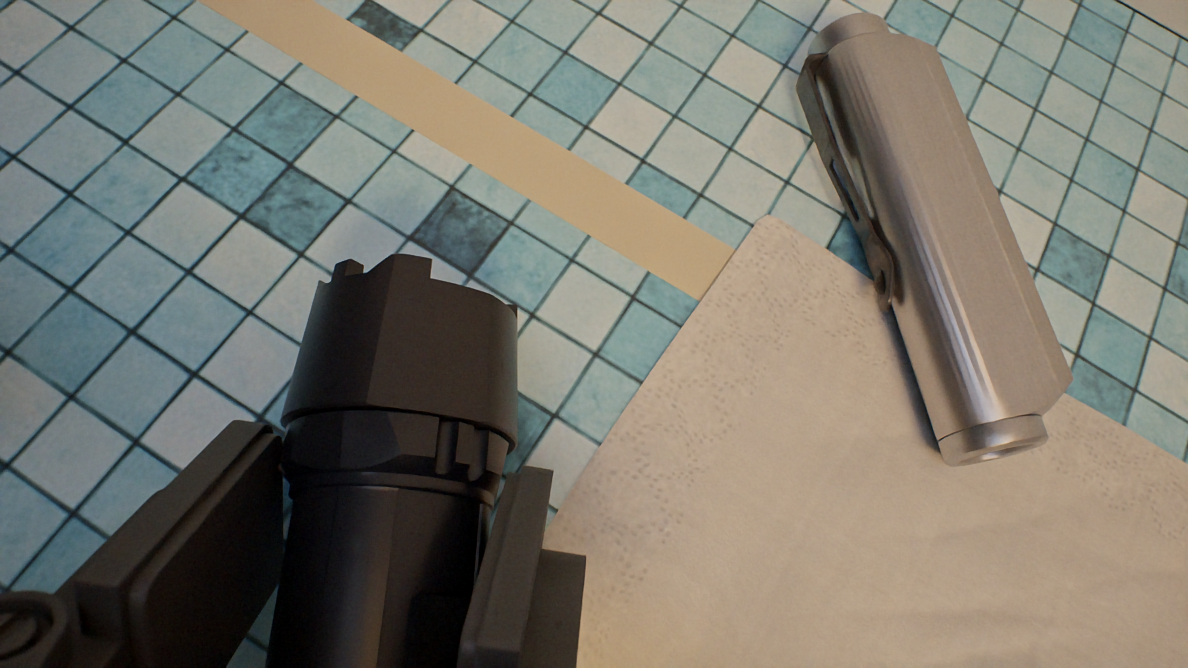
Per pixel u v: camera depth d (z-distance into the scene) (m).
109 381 0.144
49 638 0.078
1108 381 0.175
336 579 0.104
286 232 0.160
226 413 0.145
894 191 0.164
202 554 0.099
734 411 0.158
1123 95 0.209
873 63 0.174
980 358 0.148
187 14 0.176
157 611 0.089
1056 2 0.219
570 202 0.172
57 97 0.163
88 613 0.085
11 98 0.162
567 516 0.146
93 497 0.136
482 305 0.125
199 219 0.158
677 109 0.185
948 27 0.209
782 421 0.159
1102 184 0.196
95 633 0.086
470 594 0.114
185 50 0.172
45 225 0.153
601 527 0.146
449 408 0.115
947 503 0.157
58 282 0.149
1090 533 0.159
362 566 0.105
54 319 0.146
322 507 0.109
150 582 0.087
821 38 0.182
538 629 0.099
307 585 0.105
